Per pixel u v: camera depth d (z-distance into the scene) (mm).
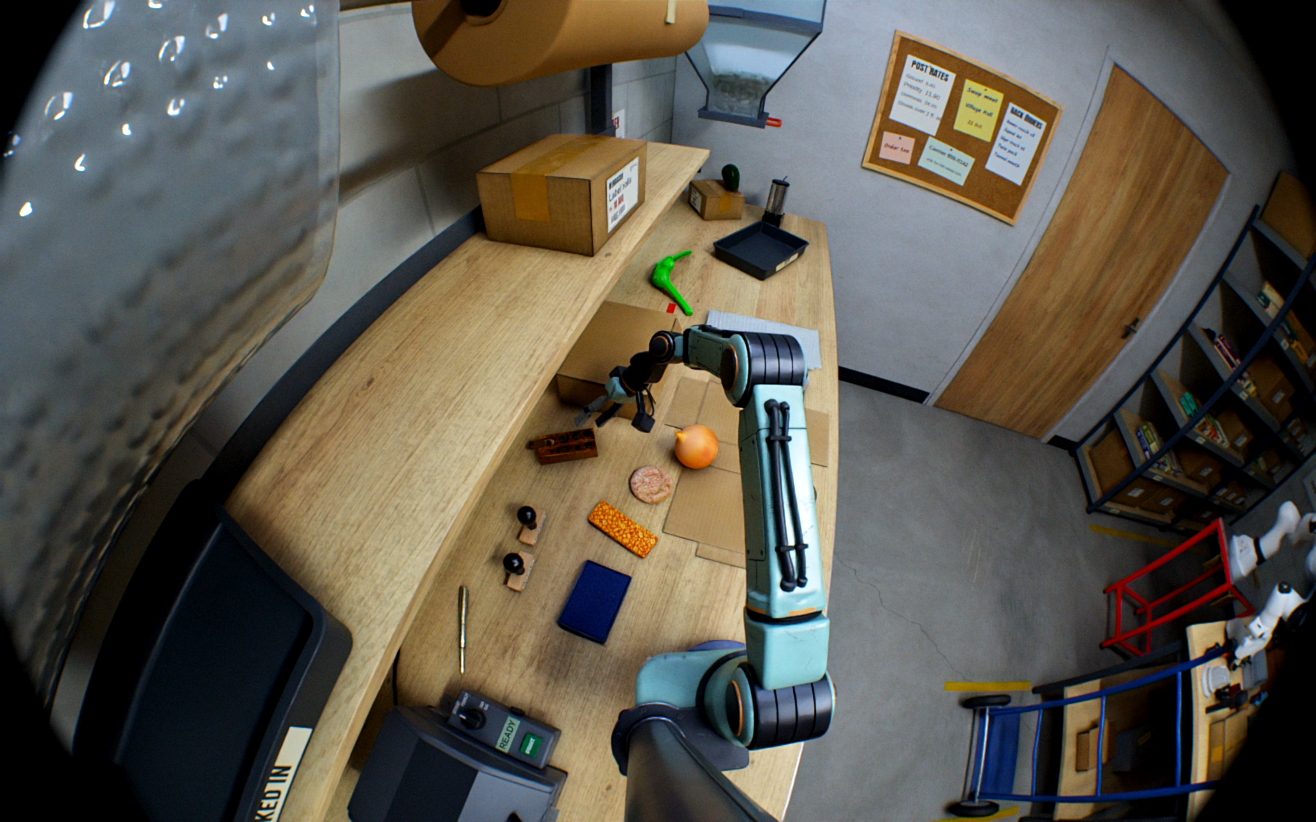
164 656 117
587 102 785
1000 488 1696
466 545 618
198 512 183
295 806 95
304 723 125
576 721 450
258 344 285
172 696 101
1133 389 1326
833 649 1244
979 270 1432
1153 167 668
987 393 1863
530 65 217
